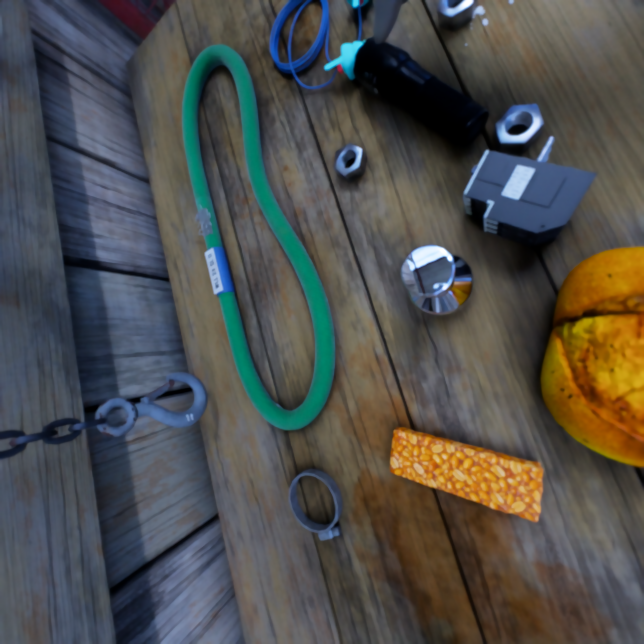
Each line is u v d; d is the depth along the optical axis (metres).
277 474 0.366
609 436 0.179
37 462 0.270
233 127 0.417
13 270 0.302
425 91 0.264
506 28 0.265
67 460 0.287
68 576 0.262
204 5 0.453
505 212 0.222
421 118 0.279
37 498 0.262
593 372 0.183
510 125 0.257
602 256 0.193
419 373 0.291
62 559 0.262
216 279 0.390
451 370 0.278
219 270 0.392
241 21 0.416
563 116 0.244
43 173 0.357
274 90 0.385
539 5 0.254
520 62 0.259
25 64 0.383
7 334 0.282
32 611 0.239
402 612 0.292
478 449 0.258
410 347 0.296
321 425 0.339
